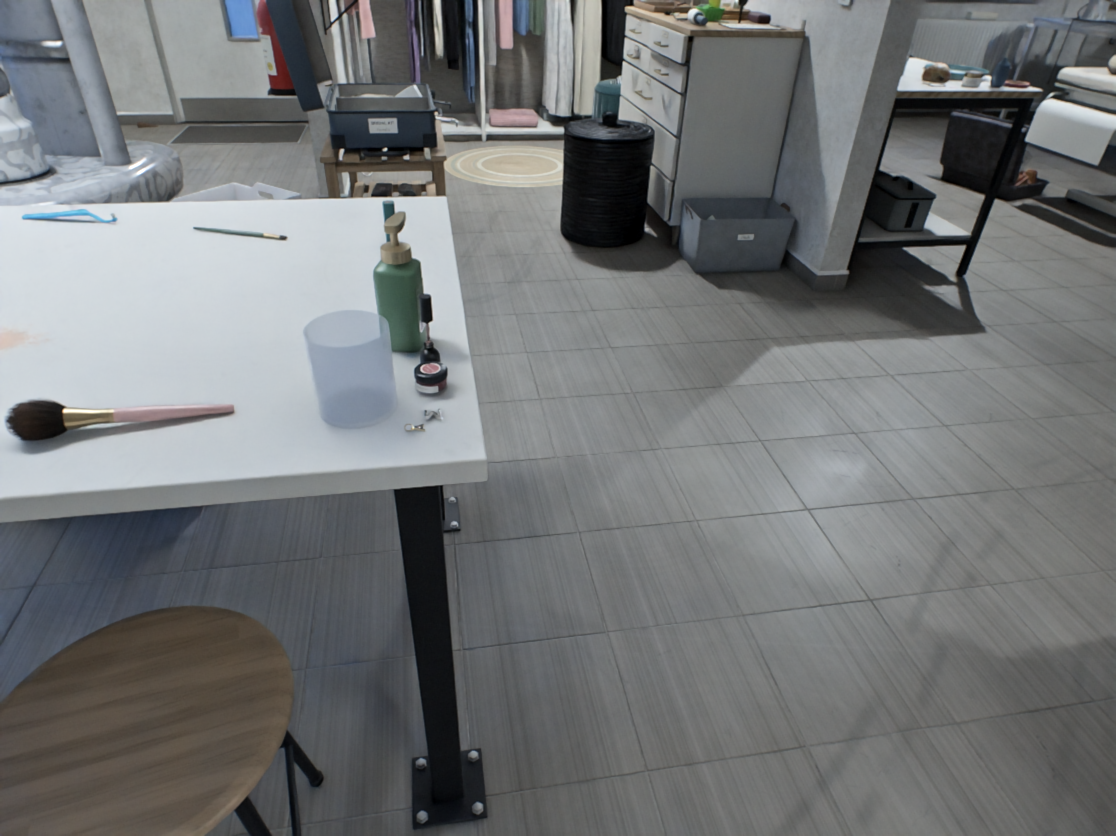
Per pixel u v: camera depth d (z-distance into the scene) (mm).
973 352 2525
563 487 1838
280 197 2898
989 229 3647
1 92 1298
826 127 2766
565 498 1802
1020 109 2720
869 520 1768
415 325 842
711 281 2981
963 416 2177
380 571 1578
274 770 1199
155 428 718
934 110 5888
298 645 1410
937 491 1871
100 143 1442
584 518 1743
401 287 811
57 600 1484
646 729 1282
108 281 1006
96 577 1540
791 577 1601
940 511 1805
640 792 1187
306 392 782
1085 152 3458
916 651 1443
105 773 728
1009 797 1200
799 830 1144
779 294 2891
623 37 4625
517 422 2076
